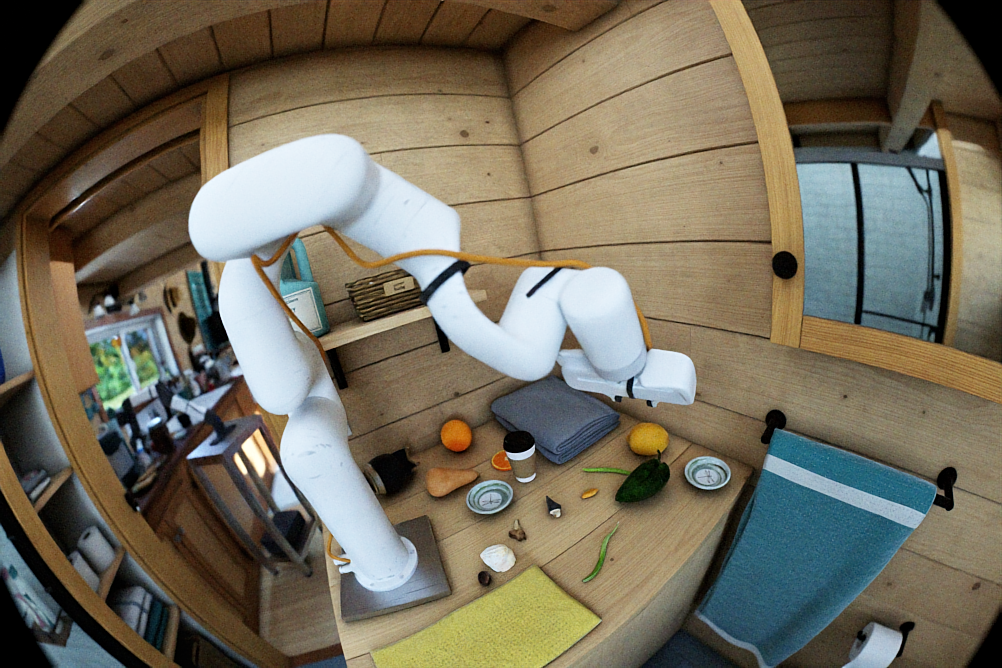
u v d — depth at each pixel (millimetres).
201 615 461
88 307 684
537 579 407
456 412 865
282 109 460
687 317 571
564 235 796
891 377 237
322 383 436
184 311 2098
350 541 374
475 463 741
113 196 393
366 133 586
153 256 1096
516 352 309
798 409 403
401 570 431
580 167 660
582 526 505
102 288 827
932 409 166
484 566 457
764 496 407
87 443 299
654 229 566
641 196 560
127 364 1152
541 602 367
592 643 296
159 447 888
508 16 508
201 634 445
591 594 372
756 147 328
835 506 282
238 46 284
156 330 1602
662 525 459
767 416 457
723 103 334
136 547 350
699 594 703
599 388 467
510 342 303
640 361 362
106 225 454
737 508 556
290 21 301
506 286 870
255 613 926
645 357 372
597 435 729
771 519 396
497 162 776
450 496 641
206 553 832
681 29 304
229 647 498
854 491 252
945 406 142
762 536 415
